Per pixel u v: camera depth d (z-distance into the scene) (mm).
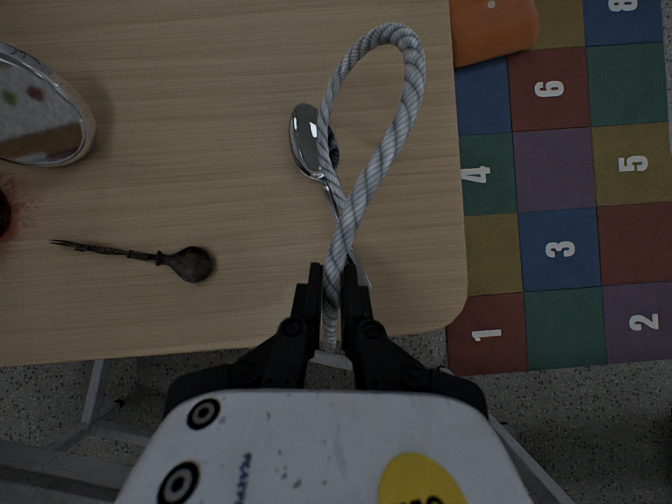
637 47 965
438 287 253
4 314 247
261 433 63
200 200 249
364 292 130
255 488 54
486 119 957
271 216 250
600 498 982
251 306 250
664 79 967
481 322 962
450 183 252
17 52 185
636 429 983
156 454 59
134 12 247
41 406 948
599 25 962
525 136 960
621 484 983
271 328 251
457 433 67
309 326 109
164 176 248
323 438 63
